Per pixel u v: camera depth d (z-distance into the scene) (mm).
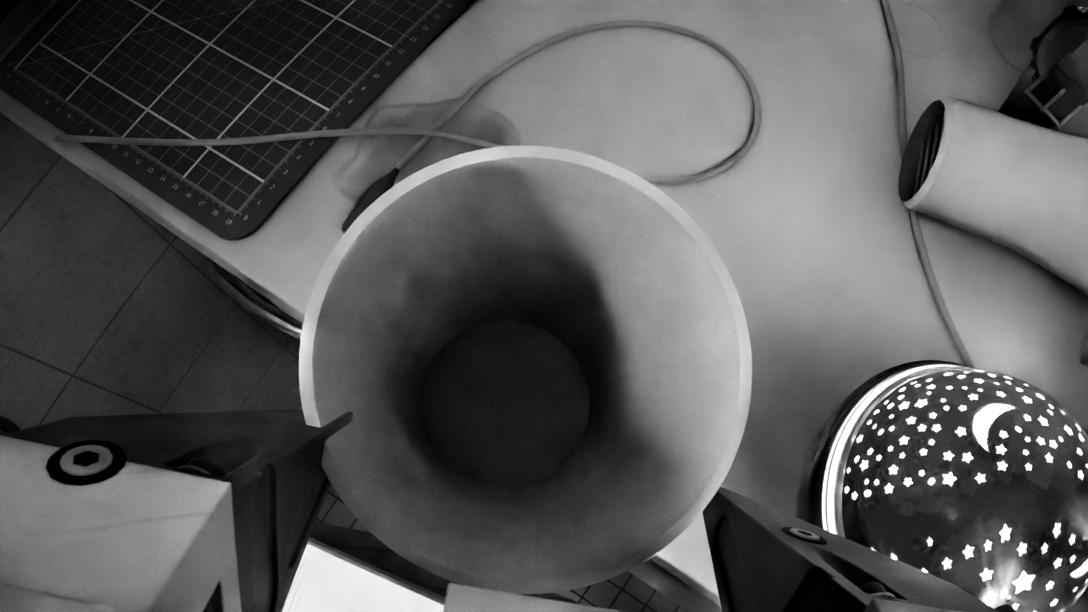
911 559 204
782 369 294
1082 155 246
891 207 309
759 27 315
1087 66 250
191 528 56
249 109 283
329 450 106
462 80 296
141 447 71
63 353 471
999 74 328
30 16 286
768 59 313
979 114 251
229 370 725
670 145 301
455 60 297
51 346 454
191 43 284
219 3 288
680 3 312
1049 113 275
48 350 454
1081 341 312
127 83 279
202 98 281
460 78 296
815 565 94
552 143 296
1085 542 189
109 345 517
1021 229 269
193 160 278
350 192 285
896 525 207
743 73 307
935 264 307
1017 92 314
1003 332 307
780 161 306
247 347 731
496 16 302
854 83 316
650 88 304
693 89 306
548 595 899
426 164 289
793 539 108
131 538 53
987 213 268
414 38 294
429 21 296
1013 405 198
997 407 199
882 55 320
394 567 415
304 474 95
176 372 633
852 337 298
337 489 107
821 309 299
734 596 120
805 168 307
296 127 284
